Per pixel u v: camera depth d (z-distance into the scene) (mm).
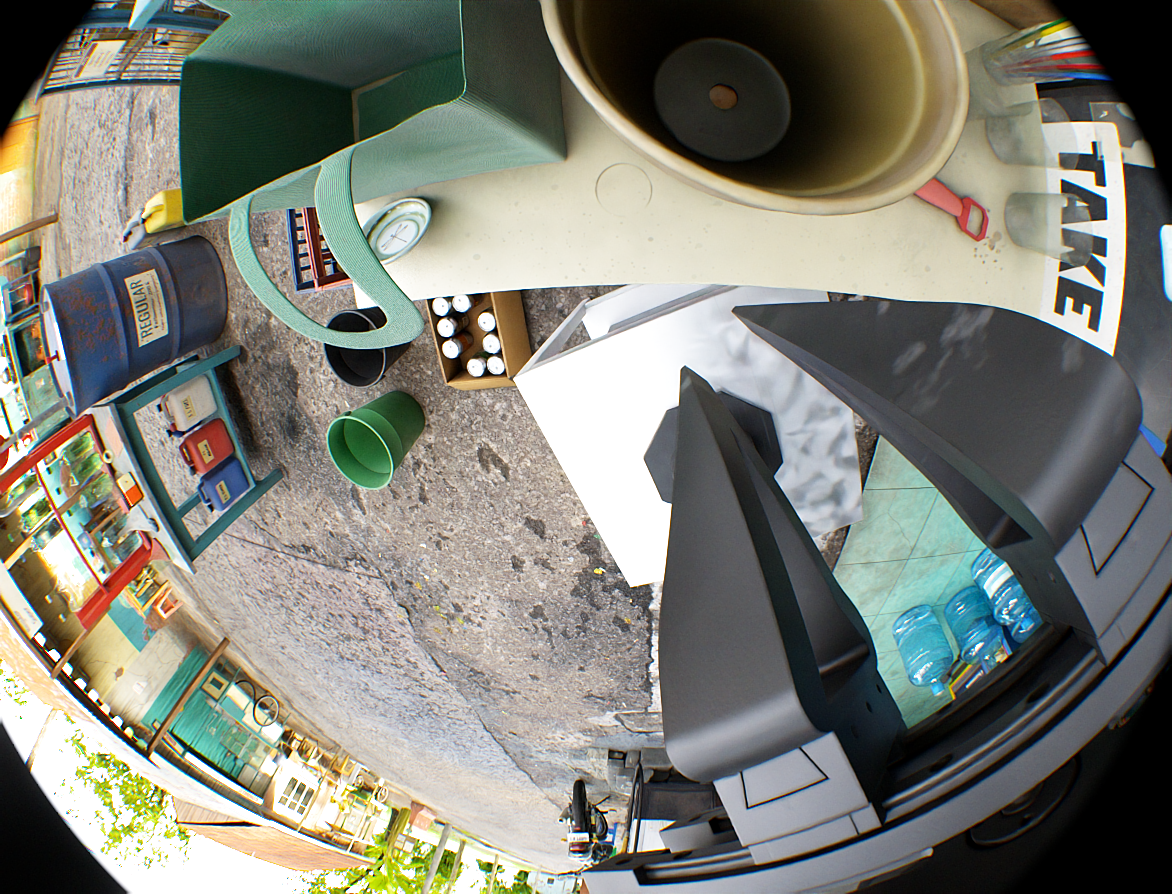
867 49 155
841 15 149
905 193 143
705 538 59
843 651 63
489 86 163
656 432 601
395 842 7290
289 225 952
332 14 165
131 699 2965
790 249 351
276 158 265
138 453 997
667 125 311
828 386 73
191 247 1190
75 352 667
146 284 958
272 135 251
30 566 1759
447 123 191
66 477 2712
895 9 106
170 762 3152
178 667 4248
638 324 547
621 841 5960
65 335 608
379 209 400
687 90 288
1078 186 214
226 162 212
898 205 298
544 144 273
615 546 730
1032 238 247
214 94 171
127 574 1046
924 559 1397
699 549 59
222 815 4023
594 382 592
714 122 299
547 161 342
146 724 3069
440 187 381
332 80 289
